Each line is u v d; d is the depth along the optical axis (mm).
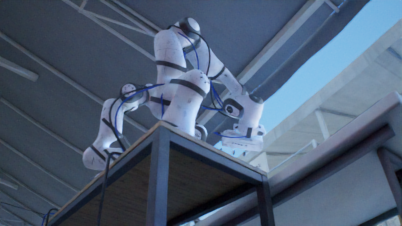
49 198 5721
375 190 888
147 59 2954
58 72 3333
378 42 2798
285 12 2331
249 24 2472
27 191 5830
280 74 2635
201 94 999
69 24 2880
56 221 1051
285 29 2324
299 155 5149
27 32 3086
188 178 837
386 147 690
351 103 4009
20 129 4334
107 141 1393
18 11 2916
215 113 3196
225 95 2855
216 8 2452
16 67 3327
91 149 1363
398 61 3363
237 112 1305
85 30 2885
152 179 579
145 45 2863
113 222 1109
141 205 979
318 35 2332
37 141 4414
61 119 3909
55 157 4566
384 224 2316
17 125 4289
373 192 899
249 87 2898
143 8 2616
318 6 2121
